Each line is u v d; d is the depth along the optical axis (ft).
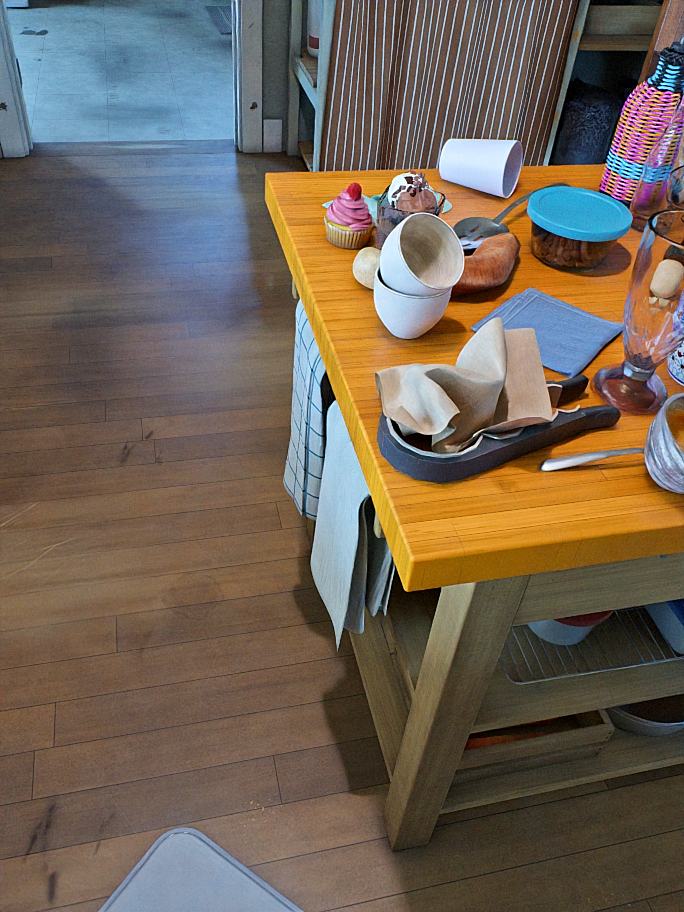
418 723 3.240
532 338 2.546
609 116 9.578
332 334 2.832
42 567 5.117
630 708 4.169
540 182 3.971
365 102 8.400
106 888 3.746
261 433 6.241
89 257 8.066
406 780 3.528
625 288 3.231
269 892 3.741
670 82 3.436
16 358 6.734
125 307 7.432
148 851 3.832
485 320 2.960
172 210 8.969
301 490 3.880
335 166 8.764
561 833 4.089
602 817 4.166
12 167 9.506
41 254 8.043
